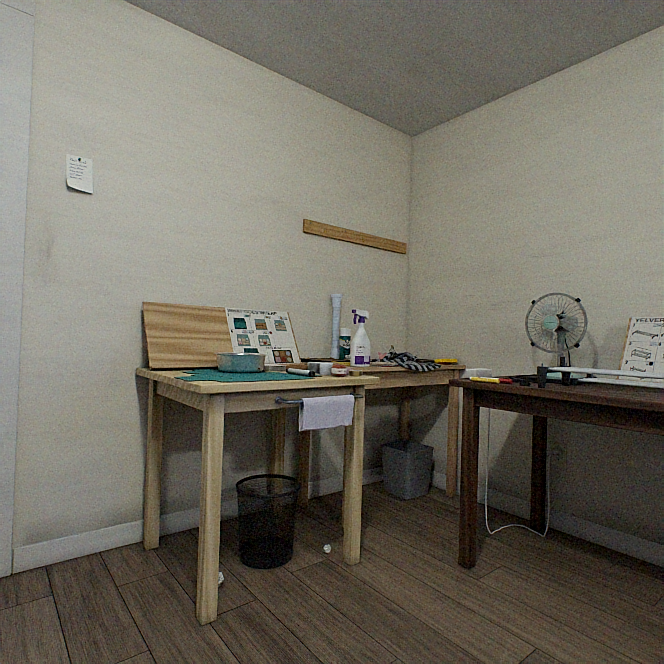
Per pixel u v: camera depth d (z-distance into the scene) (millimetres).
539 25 1871
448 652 1250
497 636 1325
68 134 1685
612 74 1993
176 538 1893
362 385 1738
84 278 1723
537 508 2086
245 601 1459
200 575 1348
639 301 1881
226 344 1958
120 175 1802
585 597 1546
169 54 1923
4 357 1552
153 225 1886
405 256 2900
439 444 2670
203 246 2027
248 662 1187
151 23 1874
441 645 1278
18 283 1576
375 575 1646
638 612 1468
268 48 2076
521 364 2282
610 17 1813
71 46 1689
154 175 1887
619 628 1381
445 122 2718
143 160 1858
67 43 1680
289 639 1282
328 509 2267
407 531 2035
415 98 2464
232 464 2128
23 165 1582
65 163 1679
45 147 1639
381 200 2755
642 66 1902
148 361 1878
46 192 1642
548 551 1882
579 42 1968
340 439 2559
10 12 1555
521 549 1892
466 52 2060
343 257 2562
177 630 1306
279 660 1198
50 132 1648
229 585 1550
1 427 1548
